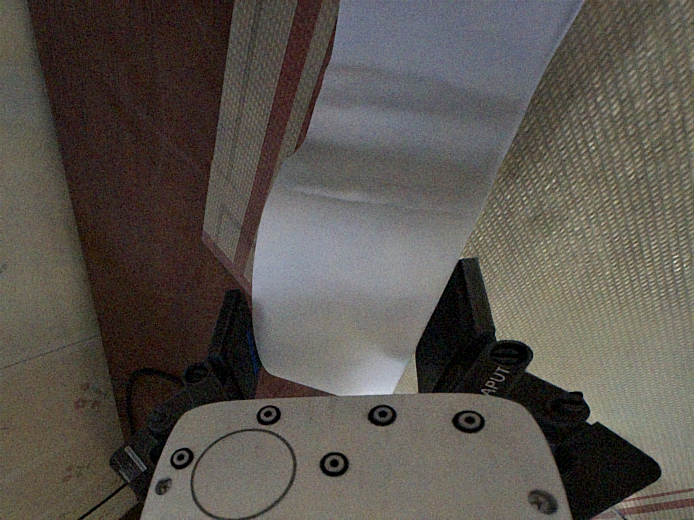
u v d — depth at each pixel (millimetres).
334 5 69
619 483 52
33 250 145
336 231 68
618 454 54
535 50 62
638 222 74
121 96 100
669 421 105
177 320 171
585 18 58
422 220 63
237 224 114
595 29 58
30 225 137
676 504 128
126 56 91
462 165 69
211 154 101
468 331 63
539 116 68
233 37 79
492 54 64
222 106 90
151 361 214
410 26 66
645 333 89
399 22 66
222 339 76
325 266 72
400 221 64
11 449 230
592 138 68
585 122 66
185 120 97
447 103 68
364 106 72
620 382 102
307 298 78
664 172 67
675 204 70
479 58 65
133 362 226
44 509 344
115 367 244
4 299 150
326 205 68
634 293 84
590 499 52
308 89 80
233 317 81
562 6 57
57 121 114
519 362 61
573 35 60
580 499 53
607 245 79
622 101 63
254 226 112
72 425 274
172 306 164
